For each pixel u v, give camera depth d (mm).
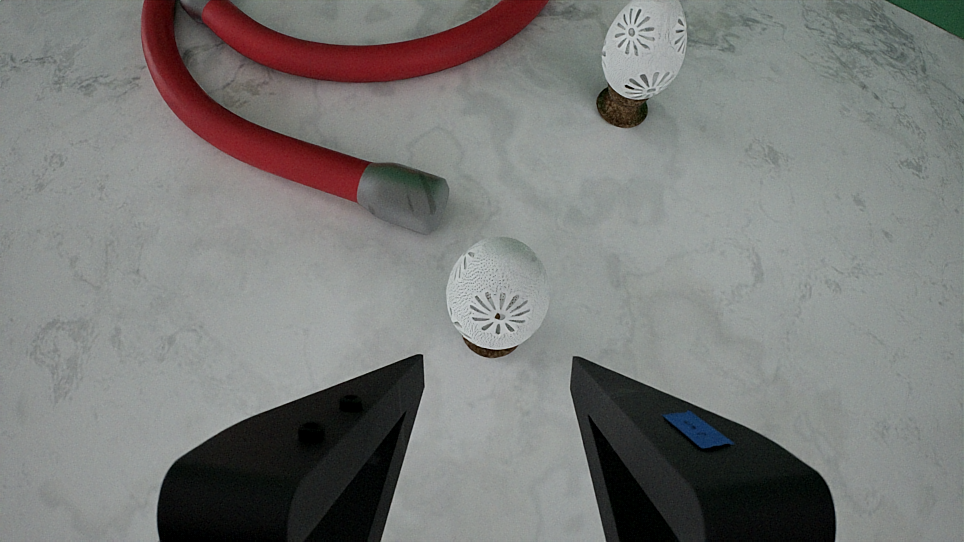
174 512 69
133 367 210
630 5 200
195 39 269
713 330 219
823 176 245
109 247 228
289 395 208
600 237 232
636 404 103
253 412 205
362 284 224
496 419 206
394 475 121
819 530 65
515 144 247
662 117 254
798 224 236
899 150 253
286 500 69
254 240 230
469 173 242
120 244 229
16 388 205
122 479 195
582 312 221
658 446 83
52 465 195
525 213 235
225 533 68
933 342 217
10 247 228
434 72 255
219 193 237
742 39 274
